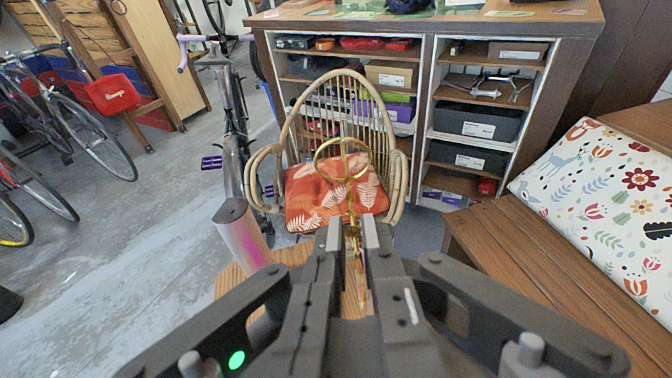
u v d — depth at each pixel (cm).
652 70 100.7
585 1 94.6
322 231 14.4
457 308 10.7
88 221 181.9
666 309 64.3
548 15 86.9
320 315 7.8
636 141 79.8
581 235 80.1
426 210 158.8
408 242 144.0
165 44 237.3
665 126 81.1
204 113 287.0
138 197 195.1
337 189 111.4
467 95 114.0
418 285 10.3
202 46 433.9
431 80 111.9
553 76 91.6
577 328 7.2
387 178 123.6
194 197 188.8
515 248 86.4
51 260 160.2
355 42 125.8
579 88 114.1
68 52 167.7
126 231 171.4
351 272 57.8
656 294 65.5
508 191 125.9
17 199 208.5
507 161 133.6
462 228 94.0
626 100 109.3
